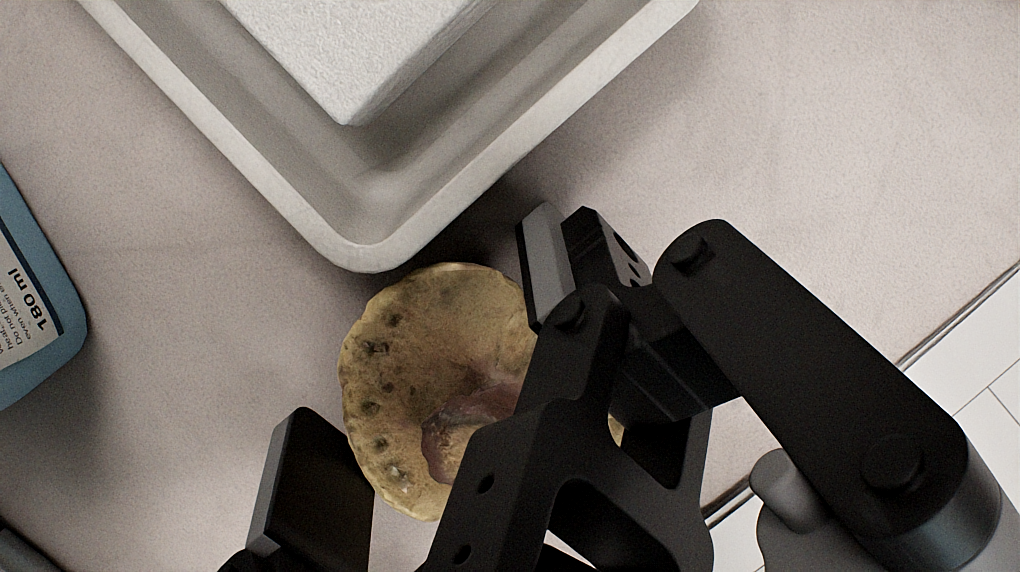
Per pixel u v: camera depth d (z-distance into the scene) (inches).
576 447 4.08
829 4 5.93
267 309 7.46
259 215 7.17
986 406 6.70
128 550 8.71
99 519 8.63
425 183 6.61
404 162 6.71
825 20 5.98
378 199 6.76
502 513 3.71
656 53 6.26
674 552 4.32
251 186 7.09
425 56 6.06
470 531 3.78
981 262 6.39
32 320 6.97
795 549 3.14
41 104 7.12
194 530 8.46
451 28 5.83
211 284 7.46
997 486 2.64
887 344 6.74
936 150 6.16
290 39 5.80
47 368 7.20
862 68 6.05
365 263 6.32
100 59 6.90
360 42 5.74
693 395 4.69
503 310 6.61
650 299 4.77
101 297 7.69
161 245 7.41
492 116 6.40
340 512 6.63
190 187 7.18
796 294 3.60
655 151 6.51
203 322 7.60
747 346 3.62
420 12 5.62
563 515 4.33
